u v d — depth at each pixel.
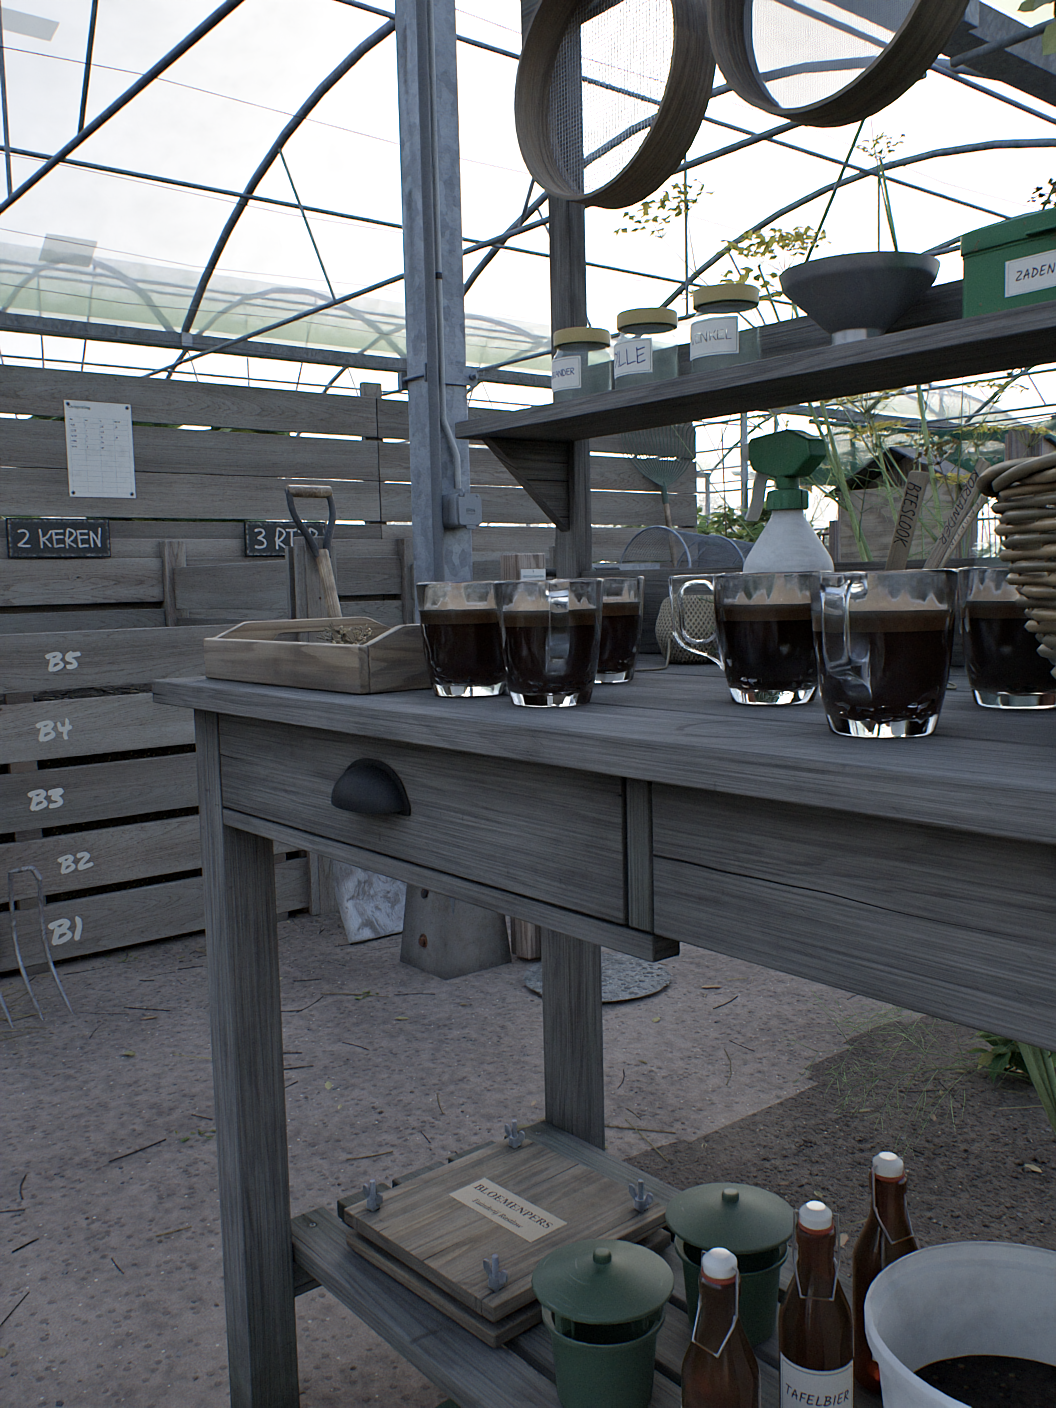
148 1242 1.636
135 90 3.829
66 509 3.739
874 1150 1.834
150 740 2.946
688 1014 2.445
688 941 0.693
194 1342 1.415
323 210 7.796
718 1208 1.085
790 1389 0.927
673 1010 2.471
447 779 0.869
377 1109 2.037
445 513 2.651
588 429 1.369
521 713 0.811
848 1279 1.173
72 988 2.698
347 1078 2.167
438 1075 2.170
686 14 1.191
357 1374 1.351
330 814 1.007
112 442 3.814
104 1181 1.808
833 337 1.068
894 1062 2.170
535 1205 1.241
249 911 1.202
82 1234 1.660
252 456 4.122
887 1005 2.467
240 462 4.095
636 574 1.424
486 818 0.835
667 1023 2.399
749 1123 1.947
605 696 0.912
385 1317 1.131
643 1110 2.007
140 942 2.961
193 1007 2.558
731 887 0.664
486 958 2.765
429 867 0.908
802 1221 0.927
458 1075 2.168
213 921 1.212
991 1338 0.869
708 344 1.146
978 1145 1.845
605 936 0.749
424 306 2.626
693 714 0.779
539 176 1.365
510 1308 1.082
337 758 0.990
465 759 0.849
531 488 1.462
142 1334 1.433
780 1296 1.162
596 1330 1.053
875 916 0.591
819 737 0.654
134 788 2.928
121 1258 1.598
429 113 2.550
